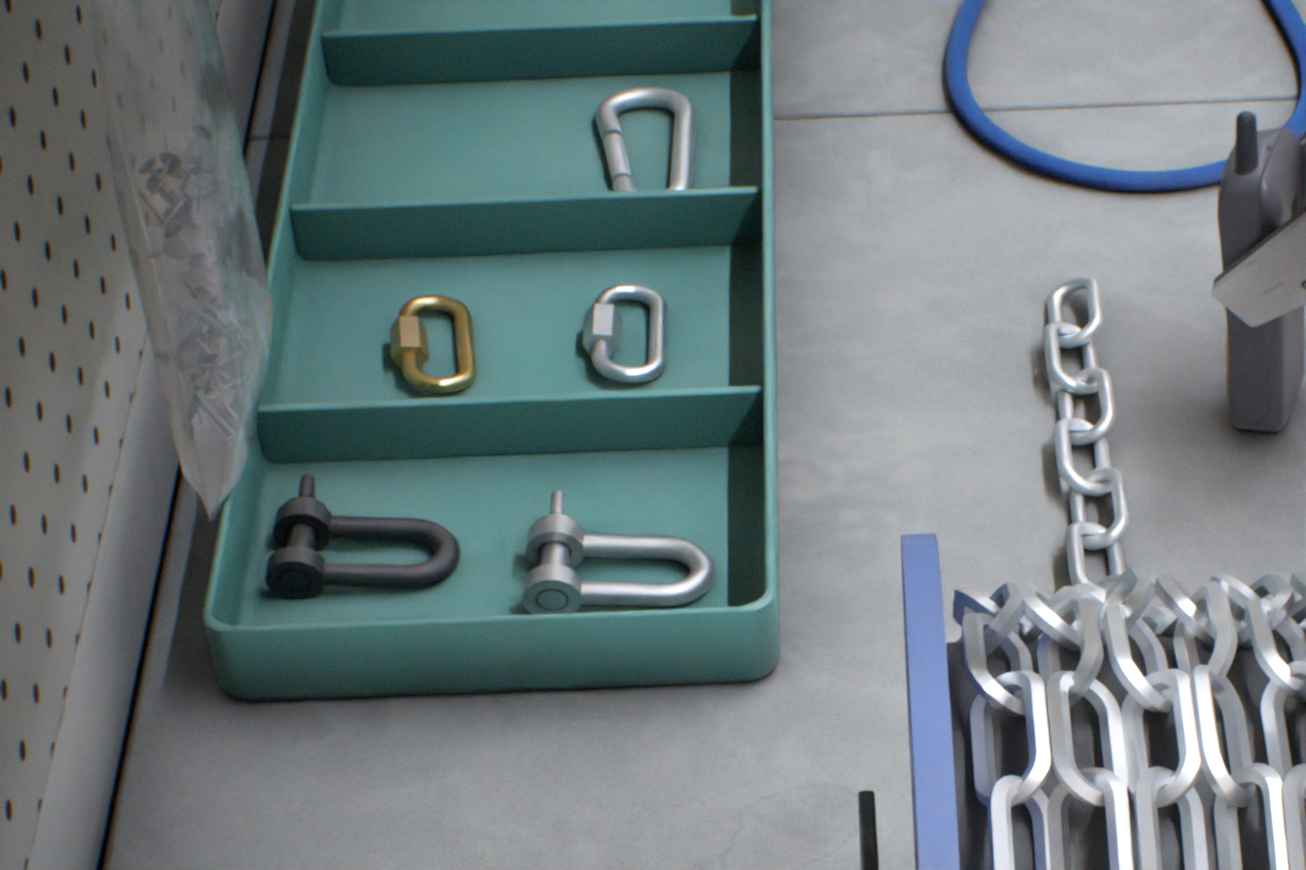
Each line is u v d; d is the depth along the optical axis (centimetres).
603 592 109.8
